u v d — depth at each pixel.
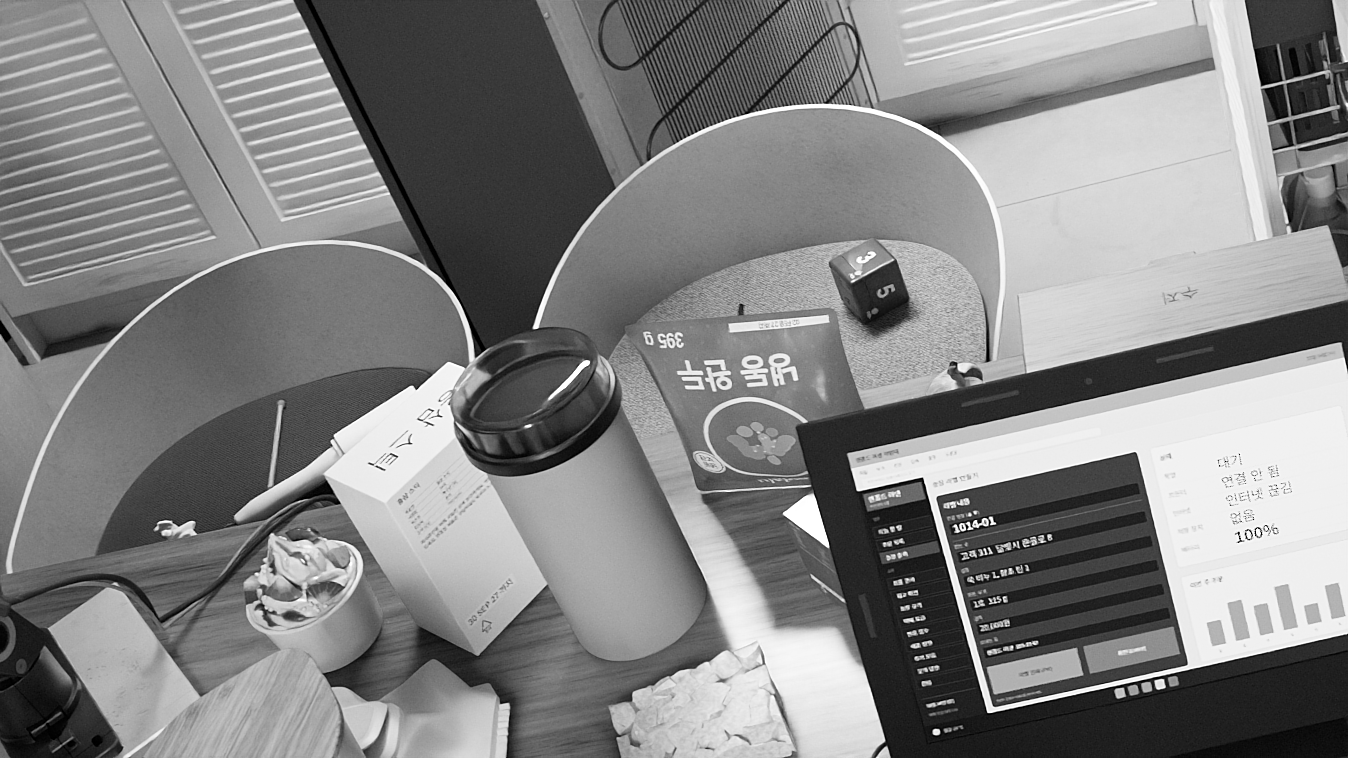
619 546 1.300
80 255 3.090
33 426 2.288
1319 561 1.152
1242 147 2.312
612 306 2.107
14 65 2.884
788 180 2.157
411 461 1.328
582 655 1.374
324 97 2.994
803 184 2.158
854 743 1.260
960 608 1.152
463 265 2.483
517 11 2.083
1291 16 2.036
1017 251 2.905
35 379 3.153
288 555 1.377
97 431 2.043
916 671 1.159
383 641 1.425
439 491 1.336
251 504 1.928
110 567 1.558
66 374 3.147
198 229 3.098
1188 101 3.150
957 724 1.166
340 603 1.380
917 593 1.149
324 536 1.540
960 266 2.081
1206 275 1.503
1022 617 1.154
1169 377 1.127
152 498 2.013
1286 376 1.129
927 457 1.133
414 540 1.323
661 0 2.243
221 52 2.925
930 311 2.020
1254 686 1.165
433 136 2.324
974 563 1.147
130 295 3.203
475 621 1.383
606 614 1.326
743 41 2.320
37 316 3.200
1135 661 1.161
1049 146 3.123
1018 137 3.163
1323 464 1.140
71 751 1.352
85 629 1.478
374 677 1.394
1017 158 3.112
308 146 3.038
